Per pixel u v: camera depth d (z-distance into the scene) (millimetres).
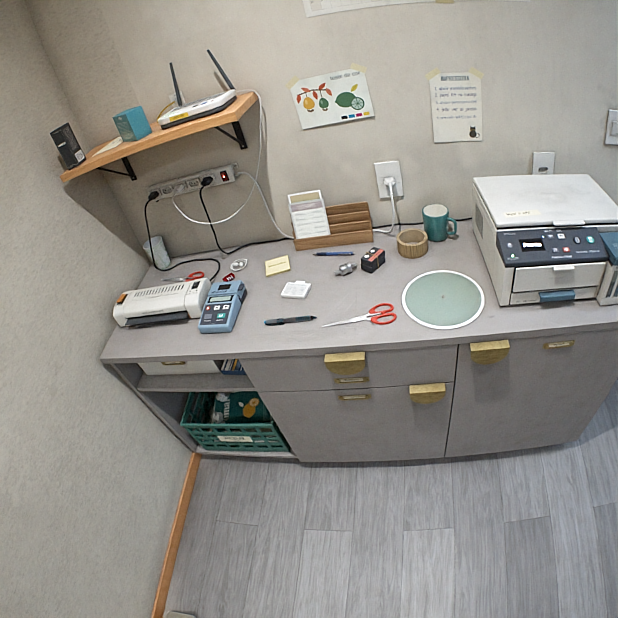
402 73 870
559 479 1190
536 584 952
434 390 985
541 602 900
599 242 735
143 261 1421
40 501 808
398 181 1105
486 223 913
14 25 693
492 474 1302
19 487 752
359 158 1077
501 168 1019
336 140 1044
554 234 779
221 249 1271
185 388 1212
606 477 1116
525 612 896
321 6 760
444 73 848
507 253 793
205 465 1644
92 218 1139
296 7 768
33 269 894
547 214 796
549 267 759
